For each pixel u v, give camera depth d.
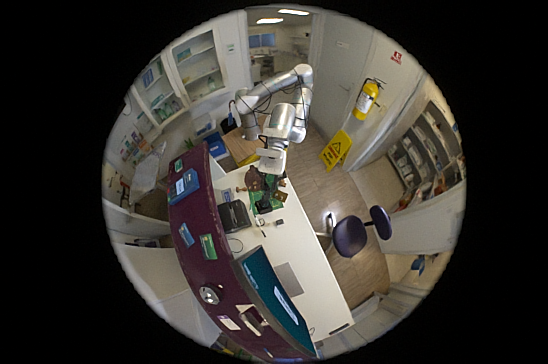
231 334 0.139
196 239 0.306
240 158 0.863
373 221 0.793
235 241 0.598
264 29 1.364
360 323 0.513
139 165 0.602
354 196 1.499
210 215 0.341
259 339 0.143
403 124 0.714
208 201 0.358
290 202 0.691
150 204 1.328
